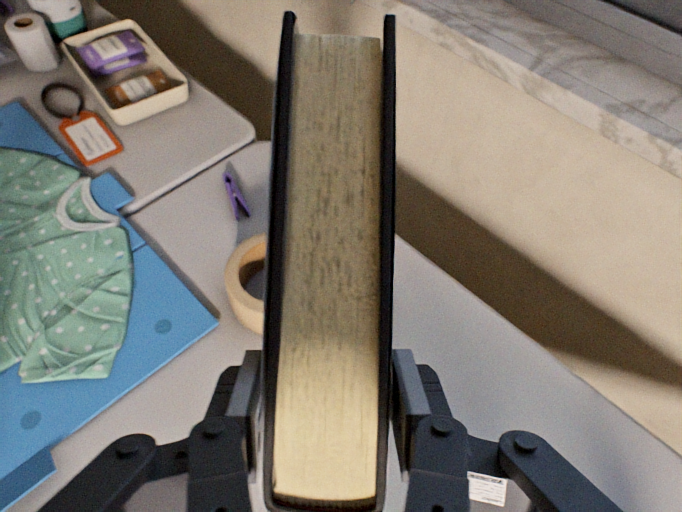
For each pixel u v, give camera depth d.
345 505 0.144
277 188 0.153
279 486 0.146
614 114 0.494
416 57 0.668
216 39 1.024
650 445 0.474
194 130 0.701
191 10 1.030
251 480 0.136
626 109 0.499
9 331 0.507
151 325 0.521
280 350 0.151
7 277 0.544
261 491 0.144
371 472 0.145
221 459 0.113
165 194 0.634
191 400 0.484
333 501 0.145
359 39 0.161
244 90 1.061
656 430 0.746
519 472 0.111
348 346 0.150
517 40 0.562
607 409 0.492
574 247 0.659
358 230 0.153
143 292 0.543
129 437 0.120
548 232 0.677
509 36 0.566
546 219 0.666
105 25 0.840
